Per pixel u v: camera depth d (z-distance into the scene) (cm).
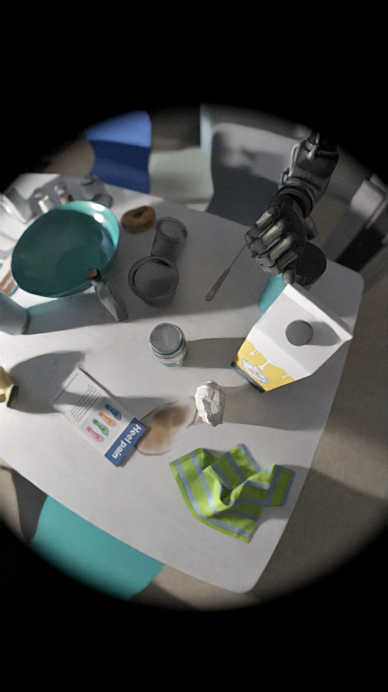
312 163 29.8
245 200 87.7
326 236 146.7
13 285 54.2
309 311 24.1
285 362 27.9
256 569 37.8
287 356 26.4
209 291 52.4
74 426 45.2
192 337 50.2
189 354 49.1
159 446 44.3
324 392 46.6
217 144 71.4
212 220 58.7
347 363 123.3
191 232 57.7
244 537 39.5
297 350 25.5
